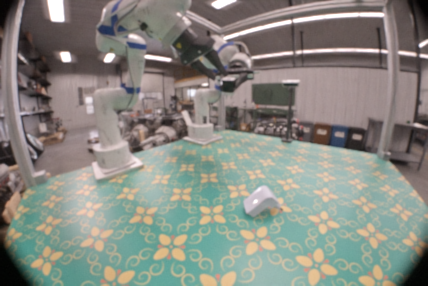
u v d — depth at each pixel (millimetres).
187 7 234
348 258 133
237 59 428
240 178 414
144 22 208
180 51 271
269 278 139
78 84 6241
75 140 4055
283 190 341
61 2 1439
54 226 173
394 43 312
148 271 148
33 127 3425
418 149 2161
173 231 229
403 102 1751
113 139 423
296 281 127
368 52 5342
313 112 3267
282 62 9718
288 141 730
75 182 343
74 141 3926
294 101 3519
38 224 159
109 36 302
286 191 336
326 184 340
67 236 165
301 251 172
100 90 380
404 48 3308
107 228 211
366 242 145
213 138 799
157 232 223
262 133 1955
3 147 1225
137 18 205
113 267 141
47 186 290
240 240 210
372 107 2287
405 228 126
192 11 4110
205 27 805
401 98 1767
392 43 315
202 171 461
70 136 4679
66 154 2731
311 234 199
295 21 4084
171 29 224
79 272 113
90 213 238
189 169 475
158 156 587
